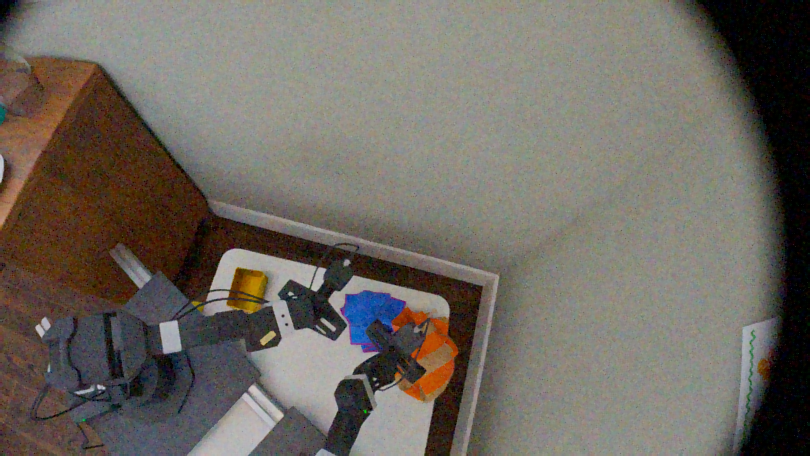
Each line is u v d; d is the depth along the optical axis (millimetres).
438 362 891
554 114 591
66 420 1316
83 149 798
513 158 728
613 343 594
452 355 909
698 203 467
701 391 386
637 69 462
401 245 1345
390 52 571
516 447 837
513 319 1096
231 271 977
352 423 589
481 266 1323
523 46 493
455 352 910
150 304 903
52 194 746
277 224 1461
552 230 946
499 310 1245
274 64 663
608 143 609
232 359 864
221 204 1440
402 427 862
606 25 422
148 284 919
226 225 1559
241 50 648
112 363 481
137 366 484
